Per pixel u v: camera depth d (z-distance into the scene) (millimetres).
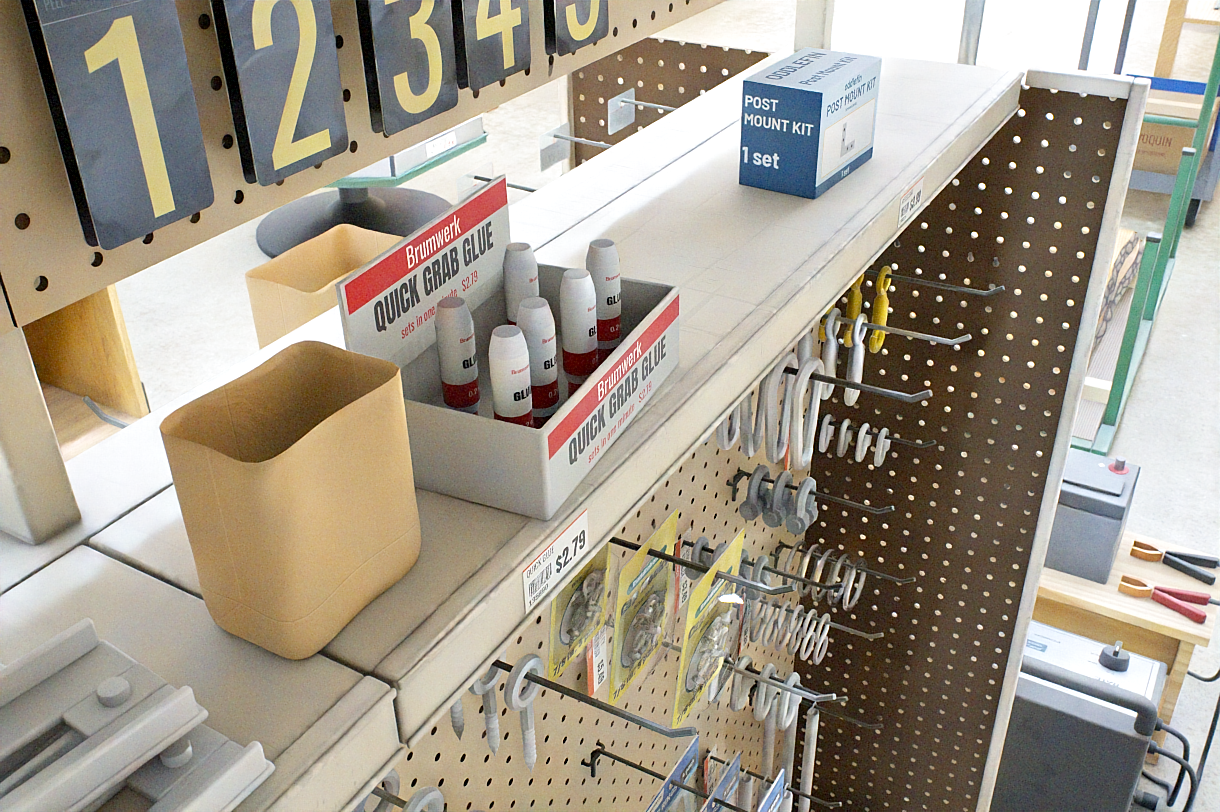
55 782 342
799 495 1115
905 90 1020
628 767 1124
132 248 479
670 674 1159
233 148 511
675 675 1173
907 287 1227
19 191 429
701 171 858
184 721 375
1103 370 2679
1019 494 1272
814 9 1111
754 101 797
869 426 1218
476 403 535
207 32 483
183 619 450
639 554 715
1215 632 2215
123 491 525
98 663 401
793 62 828
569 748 991
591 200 816
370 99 537
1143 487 2617
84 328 2682
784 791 1263
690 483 1076
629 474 546
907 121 947
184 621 449
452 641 446
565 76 1315
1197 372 3047
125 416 2752
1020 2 6620
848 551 1431
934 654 1436
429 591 461
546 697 926
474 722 834
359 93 570
